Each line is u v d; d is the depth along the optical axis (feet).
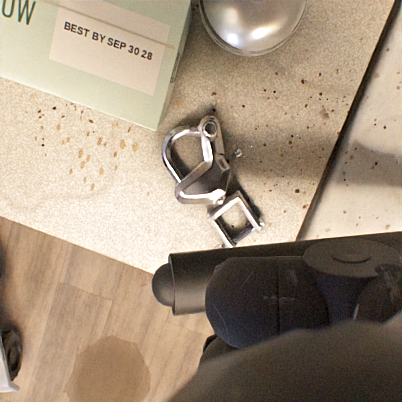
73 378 4.618
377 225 1.054
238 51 0.880
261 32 0.833
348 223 1.053
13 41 0.706
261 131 0.999
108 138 1.003
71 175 1.024
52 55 0.711
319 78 0.970
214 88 0.975
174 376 4.613
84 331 4.481
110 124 0.995
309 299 0.350
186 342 4.513
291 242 0.784
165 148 0.972
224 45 0.882
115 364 4.571
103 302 4.401
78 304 4.406
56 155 1.012
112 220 1.051
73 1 0.691
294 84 0.973
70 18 0.697
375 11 0.936
